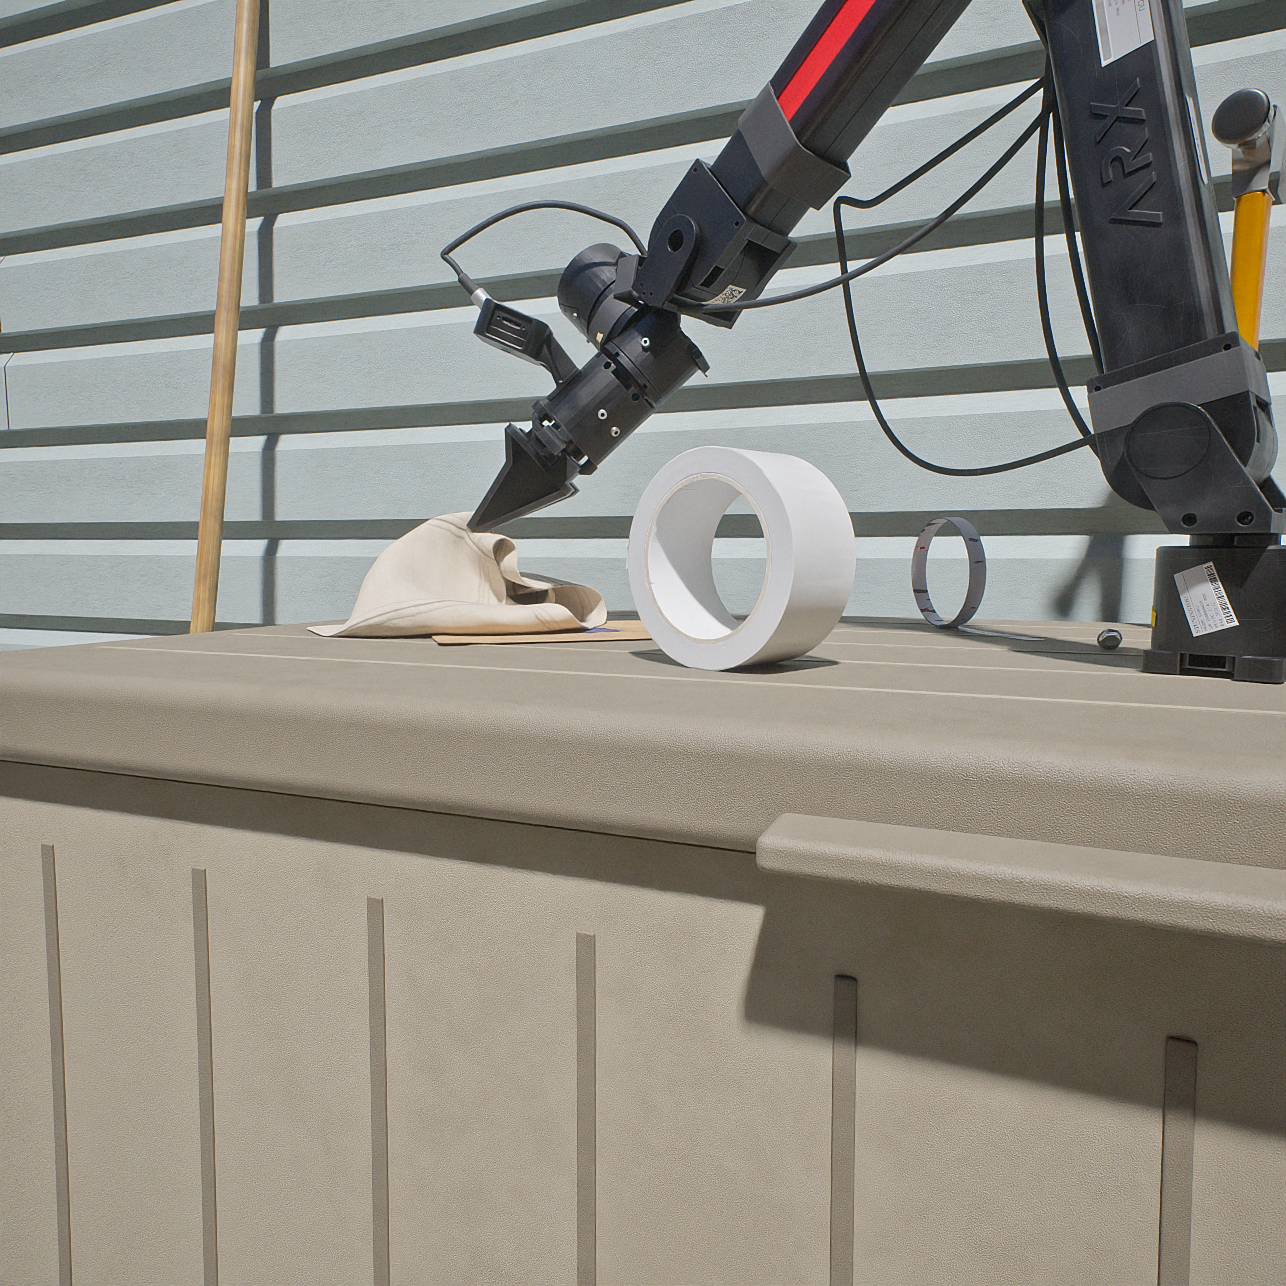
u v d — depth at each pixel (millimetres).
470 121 968
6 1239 505
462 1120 385
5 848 479
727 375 889
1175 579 419
